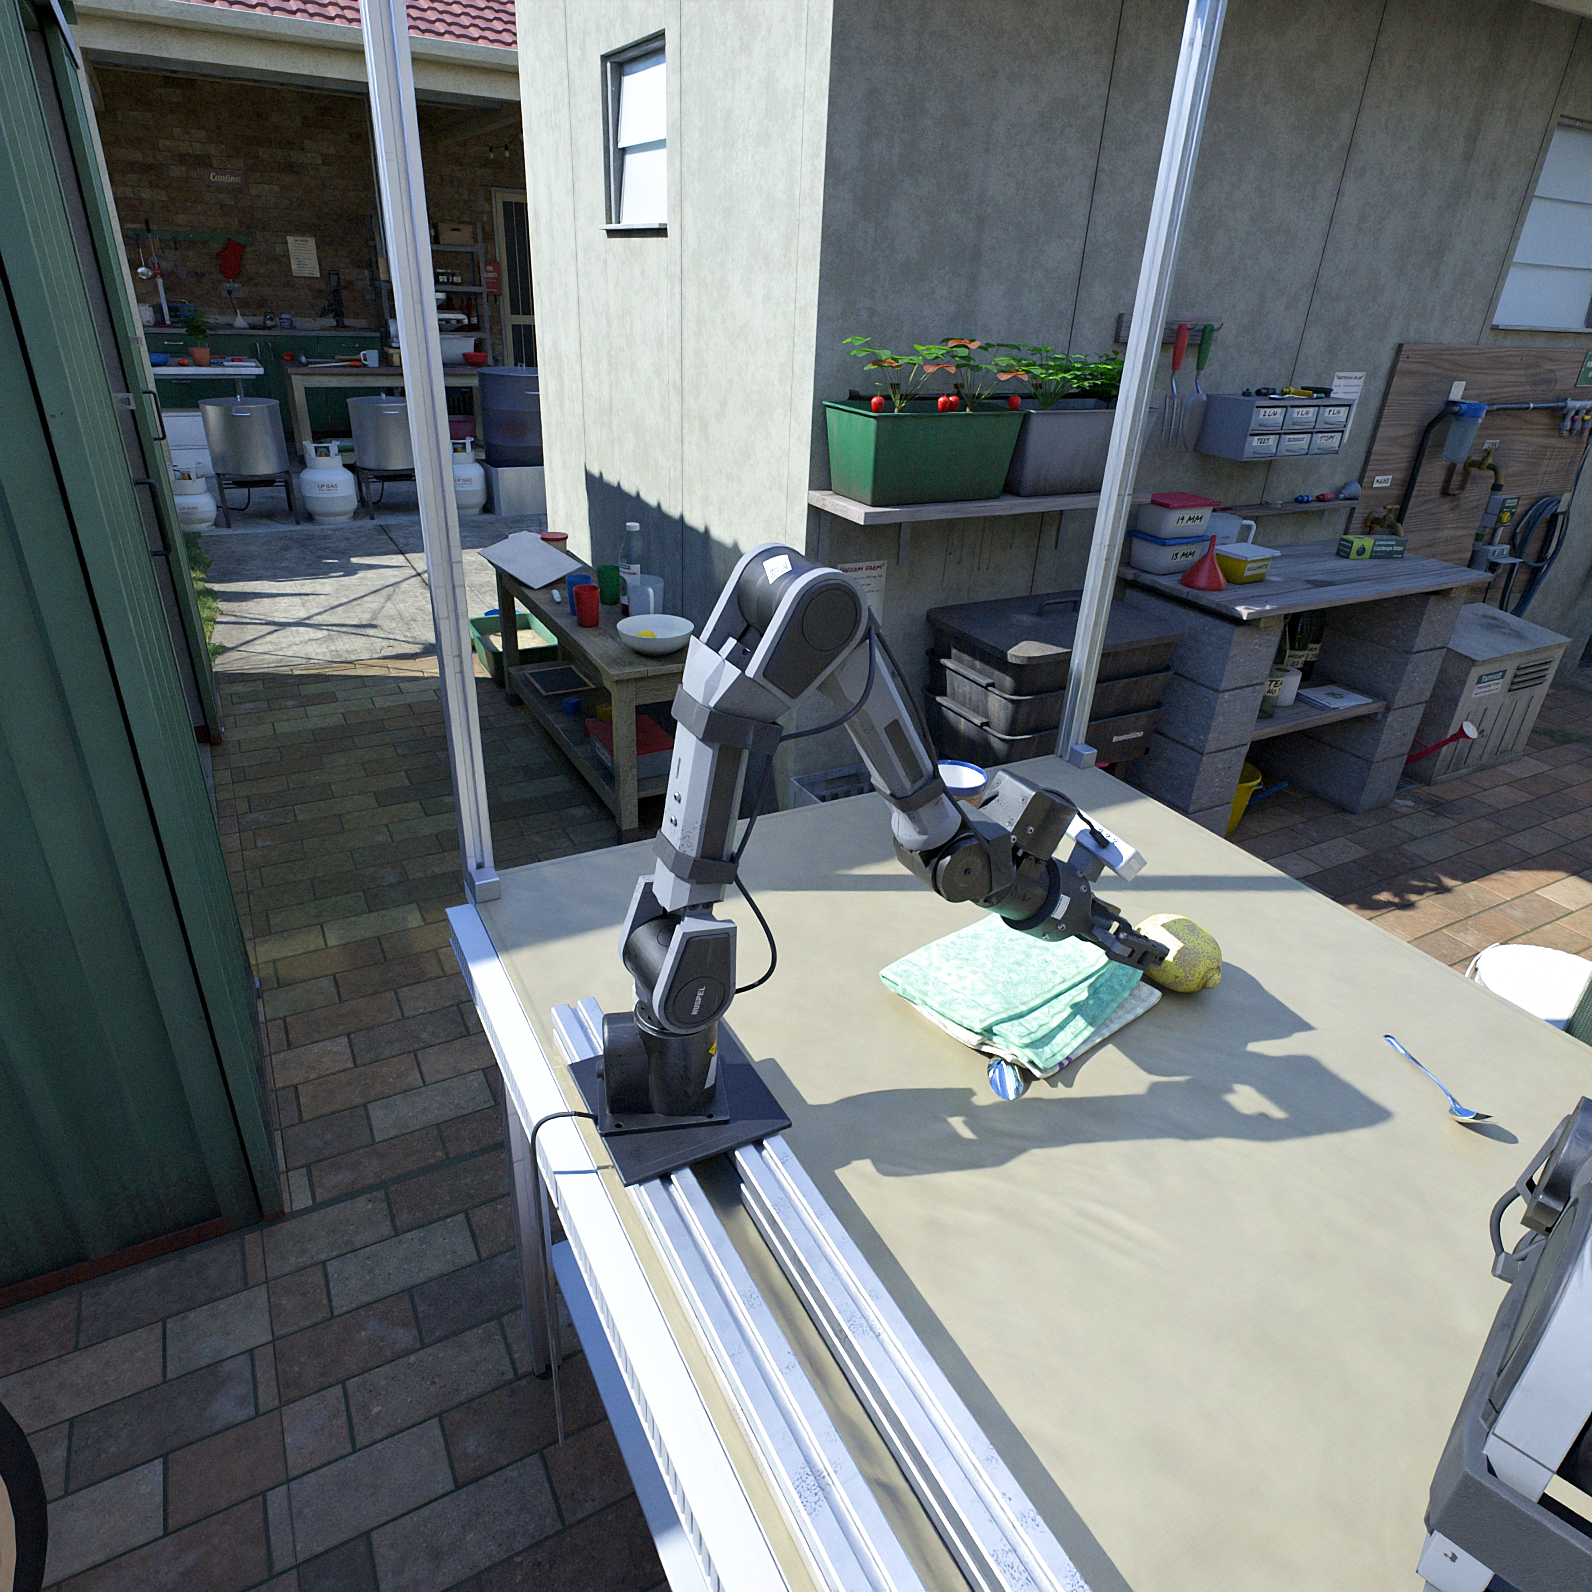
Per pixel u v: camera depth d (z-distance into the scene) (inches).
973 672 100.43
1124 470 52.89
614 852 48.66
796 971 41.00
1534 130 121.72
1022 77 88.09
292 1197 71.33
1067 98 90.94
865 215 86.52
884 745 28.96
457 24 375.75
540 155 141.30
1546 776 146.45
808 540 97.22
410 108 32.26
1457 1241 30.62
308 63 224.40
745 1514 23.08
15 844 53.22
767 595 25.64
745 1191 30.29
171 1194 66.15
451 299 373.90
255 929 99.24
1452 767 142.63
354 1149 75.55
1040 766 59.67
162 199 323.08
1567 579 171.51
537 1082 34.94
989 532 107.43
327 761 132.68
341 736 139.66
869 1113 34.20
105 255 108.79
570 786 129.42
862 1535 21.33
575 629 116.10
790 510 98.46
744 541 108.31
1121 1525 23.13
